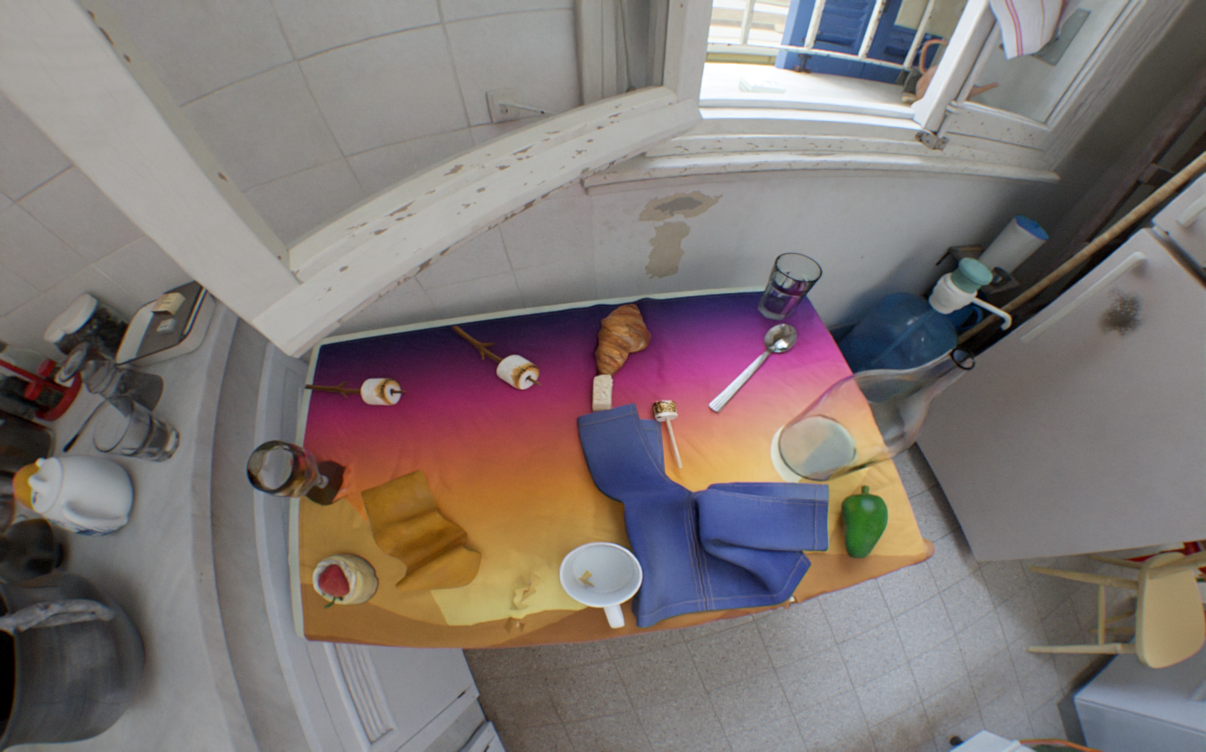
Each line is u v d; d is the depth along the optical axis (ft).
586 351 2.010
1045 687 2.248
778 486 1.630
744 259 2.684
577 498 1.628
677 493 1.557
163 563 0.892
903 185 2.217
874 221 2.558
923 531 3.618
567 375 1.945
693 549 1.494
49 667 0.333
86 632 0.481
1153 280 1.260
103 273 1.144
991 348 2.713
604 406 1.784
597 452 1.690
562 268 2.305
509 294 2.397
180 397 1.274
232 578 1.162
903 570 3.401
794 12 1.983
